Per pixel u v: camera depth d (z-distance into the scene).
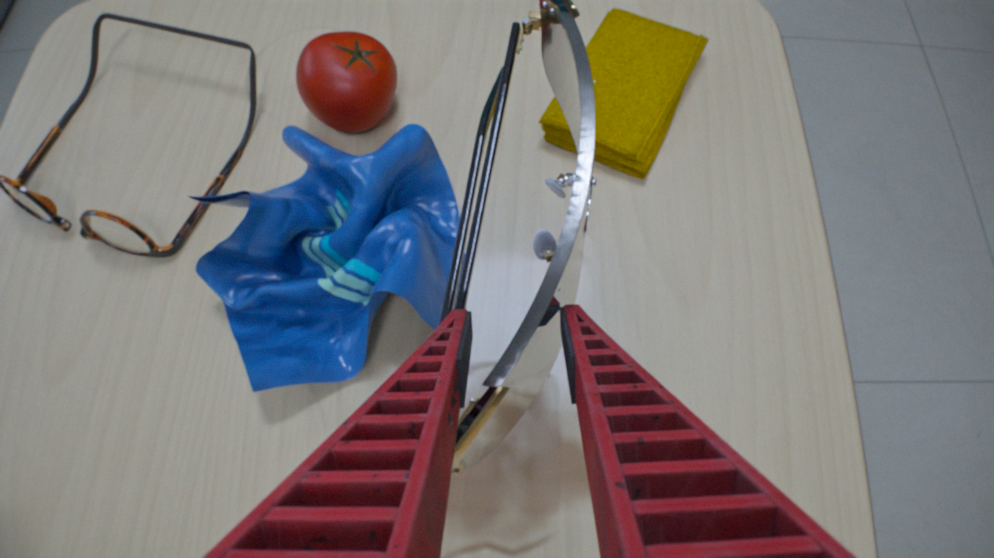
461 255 0.189
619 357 0.132
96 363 0.366
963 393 1.063
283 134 0.371
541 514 0.324
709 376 0.349
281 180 0.411
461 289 0.180
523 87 0.433
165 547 0.323
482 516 0.324
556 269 0.151
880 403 1.064
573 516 0.323
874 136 1.285
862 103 1.320
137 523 0.328
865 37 1.395
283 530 0.083
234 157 0.414
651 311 0.366
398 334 0.366
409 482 0.090
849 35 1.399
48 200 0.383
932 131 1.286
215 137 0.428
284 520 0.083
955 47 1.380
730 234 0.383
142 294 0.383
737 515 0.079
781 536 0.078
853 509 0.317
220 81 0.448
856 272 1.164
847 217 1.211
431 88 0.436
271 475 0.337
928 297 1.138
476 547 0.319
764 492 0.081
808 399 0.341
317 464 0.097
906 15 1.422
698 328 0.360
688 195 0.395
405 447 0.100
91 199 0.413
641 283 0.373
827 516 0.316
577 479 0.330
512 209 0.396
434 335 0.152
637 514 0.080
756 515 0.079
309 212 0.351
